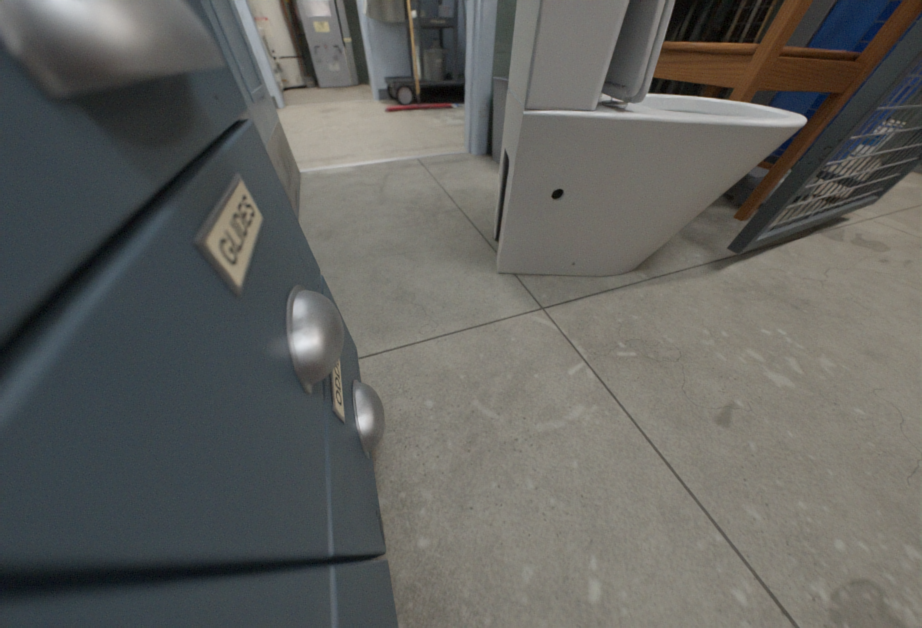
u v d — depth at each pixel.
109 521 0.051
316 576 0.122
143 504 0.058
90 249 0.061
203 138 0.124
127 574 0.057
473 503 0.351
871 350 0.525
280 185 0.236
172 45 0.074
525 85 0.396
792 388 0.465
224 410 0.094
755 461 0.383
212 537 0.074
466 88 1.272
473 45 1.105
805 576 0.295
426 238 0.809
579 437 0.410
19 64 0.054
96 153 0.068
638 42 0.359
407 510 0.345
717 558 0.308
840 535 0.320
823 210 0.759
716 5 1.227
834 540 0.317
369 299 0.623
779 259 0.753
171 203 0.094
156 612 0.054
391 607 0.221
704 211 0.965
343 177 1.171
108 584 0.059
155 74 0.096
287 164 0.934
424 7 2.370
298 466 0.136
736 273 0.703
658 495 0.355
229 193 0.134
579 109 0.402
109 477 0.053
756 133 0.405
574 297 0.631
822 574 0.296
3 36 0.051
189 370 0.083
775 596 0.284
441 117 2.104
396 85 2.307
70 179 0.060
